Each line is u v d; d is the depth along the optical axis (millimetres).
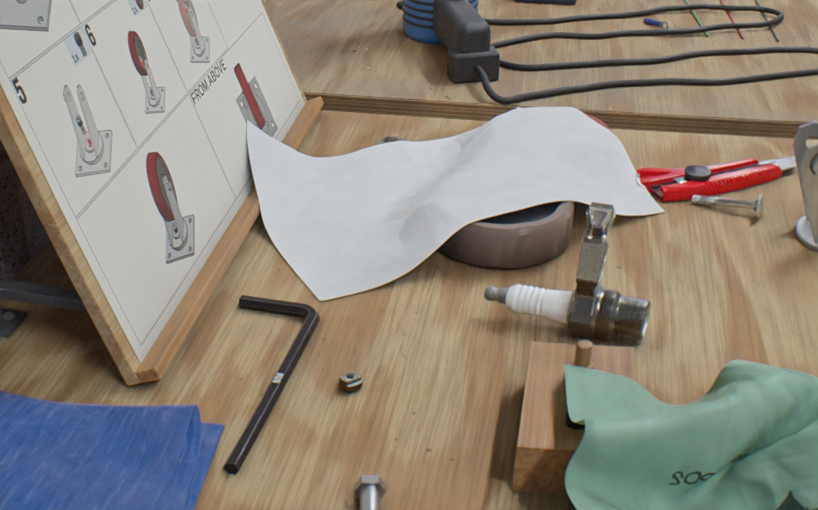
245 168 878
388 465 579
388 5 1367
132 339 655
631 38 1234
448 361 671
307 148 977
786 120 1000
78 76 695
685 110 1033
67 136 662
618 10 1332
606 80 1113
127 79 751
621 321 666
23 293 676
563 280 755
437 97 1082
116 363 646
